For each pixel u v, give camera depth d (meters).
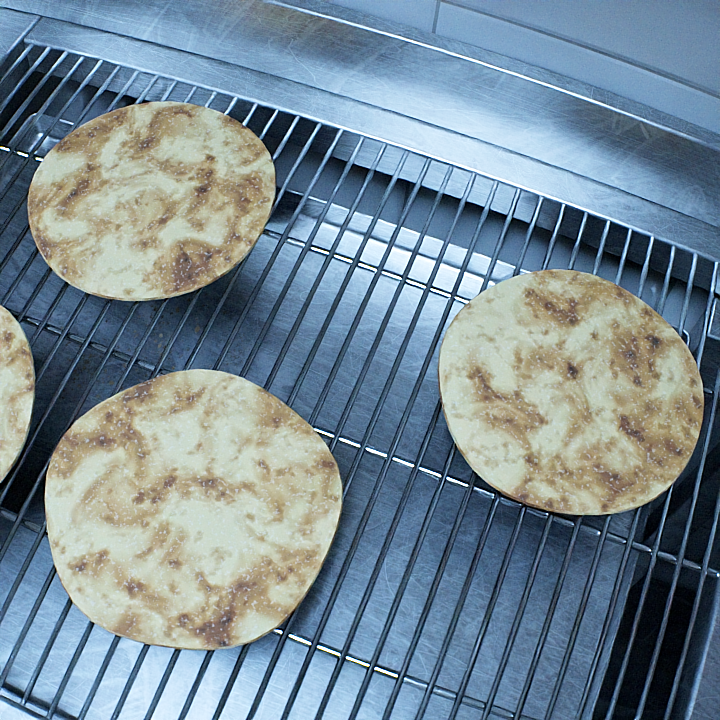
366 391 0.730
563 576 0.572
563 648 0.647
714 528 0.592
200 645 0.533
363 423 0.717
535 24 0.633
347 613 0.649
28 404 0.587
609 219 0.703
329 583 0.658
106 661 0.528
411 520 0.684
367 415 0.720
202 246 0.657
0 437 0.573
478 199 0.739
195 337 0.741
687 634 0.559
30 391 0.591
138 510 0.566
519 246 0.852
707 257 0.695
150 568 0.550
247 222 0.670
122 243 0.654
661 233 0.700
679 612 1.269
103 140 0.698
